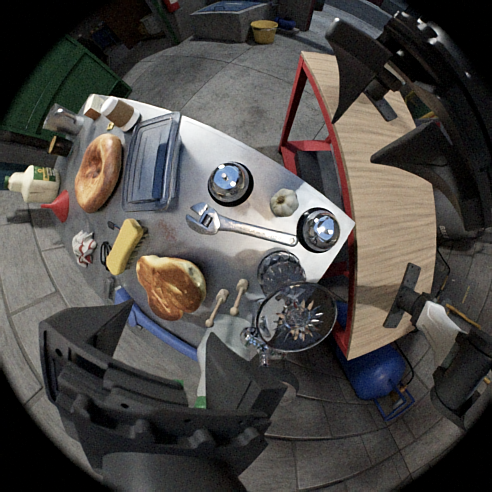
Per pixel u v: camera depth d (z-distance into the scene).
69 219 0.306
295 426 0.294
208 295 0.312
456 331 0.072
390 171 0.294
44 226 0.258
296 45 0.882
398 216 0.307
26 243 0.147
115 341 0.065
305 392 0.474
